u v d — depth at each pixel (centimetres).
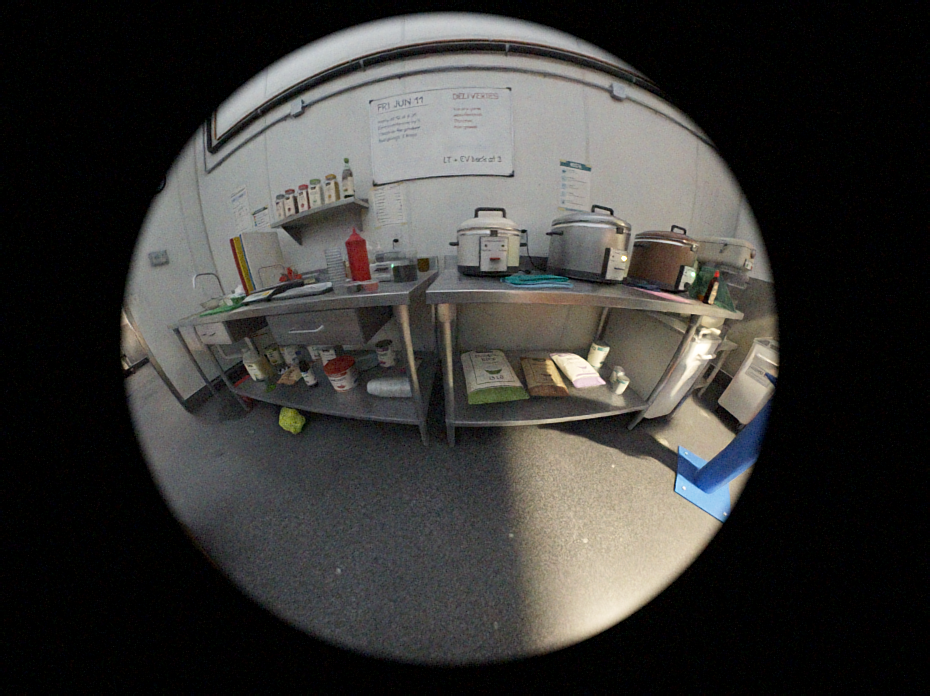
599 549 39.2
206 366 111.9
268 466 71.5
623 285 71.0
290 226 96.5
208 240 101.4
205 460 60.1
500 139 75.2
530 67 47.7
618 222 52.5
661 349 73.3
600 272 63.8
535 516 57.8
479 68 51.8
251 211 94.3
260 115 54.4
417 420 82.6
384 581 37.4
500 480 75.2
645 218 84.7
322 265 118.7
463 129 73.6
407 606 30.4
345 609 26.1
